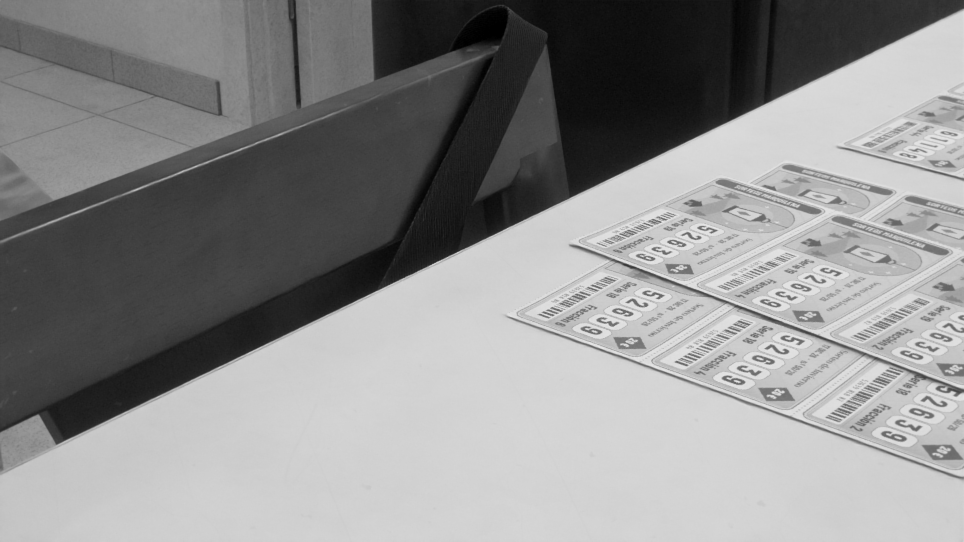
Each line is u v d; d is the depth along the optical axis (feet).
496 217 2.687
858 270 2.329
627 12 5.507
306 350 2.133
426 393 2.029
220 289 2.169
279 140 2.224
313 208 2.283
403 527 1.767
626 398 2.015
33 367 1.960
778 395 2.014
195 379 2.066
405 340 2.156
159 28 11.001
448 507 1.802
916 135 2.821
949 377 2.043
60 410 2.033
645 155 5.661
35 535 1.758
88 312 2.013
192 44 10.830
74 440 1.934
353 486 1.841
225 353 2.227
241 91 10.604
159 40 11.042
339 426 1.959
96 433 1.948
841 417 1.966
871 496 1.816
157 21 10.990
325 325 2.196
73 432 2.051
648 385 2.044
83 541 1.748
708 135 2.831
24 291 1.941
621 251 2.388
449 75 2.470
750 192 2.585
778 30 5.463
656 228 2.465
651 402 2.006
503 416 1.978
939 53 3.232
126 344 2.061
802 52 5.626
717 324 2.189
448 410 1.991
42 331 1.965
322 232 2.300
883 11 6.002
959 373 2.054
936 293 2.261
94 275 2.015
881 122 2.880
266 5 10.403
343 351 2.129
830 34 5.743
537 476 1.857
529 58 2.597
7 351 1.931
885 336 2.147
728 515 1.784
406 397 2.021
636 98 5.603
